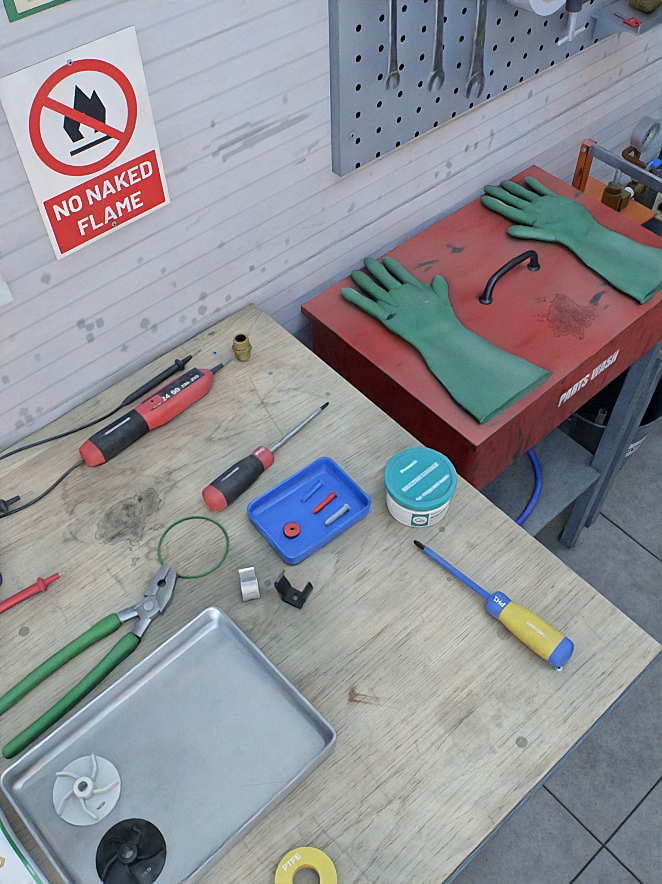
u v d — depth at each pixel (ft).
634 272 3.965
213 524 3.048
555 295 3.955
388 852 2.358
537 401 3.583
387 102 3.489
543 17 3.861
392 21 3.078
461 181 4.370
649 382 5.039
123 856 2.307
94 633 2.734
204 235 3.331
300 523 3.035
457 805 2.436
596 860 4.972
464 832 2.389
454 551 2.967
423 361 3.701
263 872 2.329
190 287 3.461
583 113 4.808
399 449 3.249
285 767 2.501
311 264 3.929
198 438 3.294
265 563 2.946
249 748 2.537
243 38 2.865
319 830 2.398
